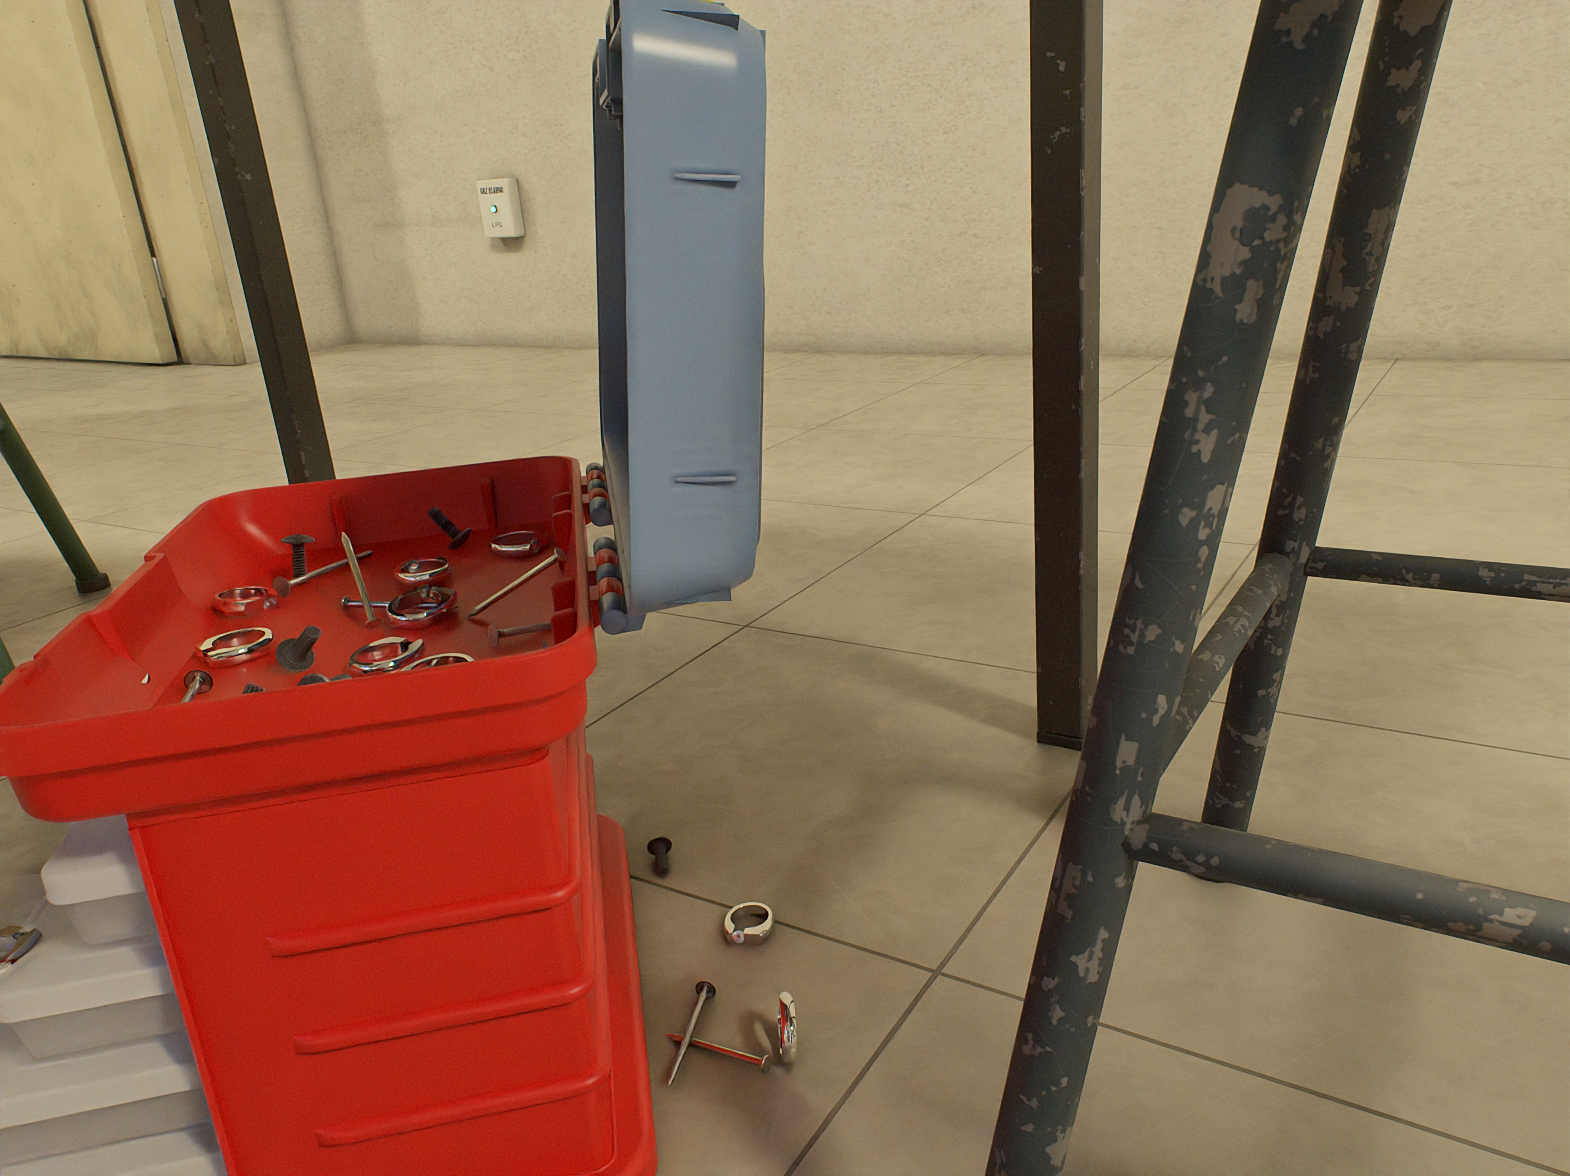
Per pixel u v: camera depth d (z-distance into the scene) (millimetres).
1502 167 1670
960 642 922
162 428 2080
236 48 976
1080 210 639
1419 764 700
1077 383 670
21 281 3090
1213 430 292
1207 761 722
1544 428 1369
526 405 2027
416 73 2645
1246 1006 522
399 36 2637
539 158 2542
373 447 1794
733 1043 524
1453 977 530
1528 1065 480
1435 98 1684
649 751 791
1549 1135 448
